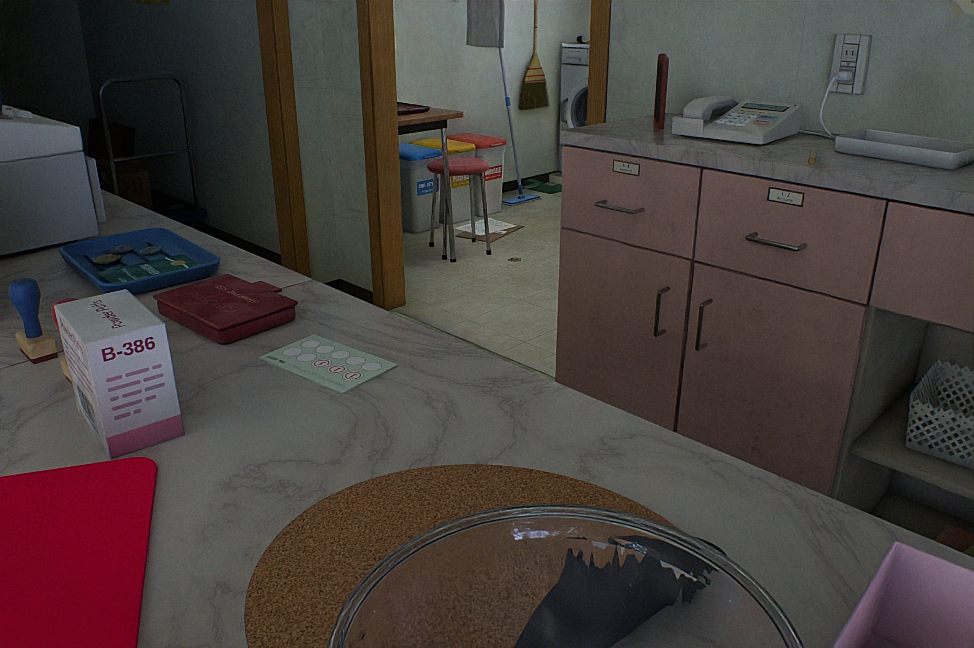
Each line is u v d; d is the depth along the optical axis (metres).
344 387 0.527
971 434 1.479
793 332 1.437
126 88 4.414
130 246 0.810
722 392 1.587
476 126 4.712
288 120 2.914
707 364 1.595
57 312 0.464
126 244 0.817
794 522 0.391
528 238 4.072
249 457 0.449
